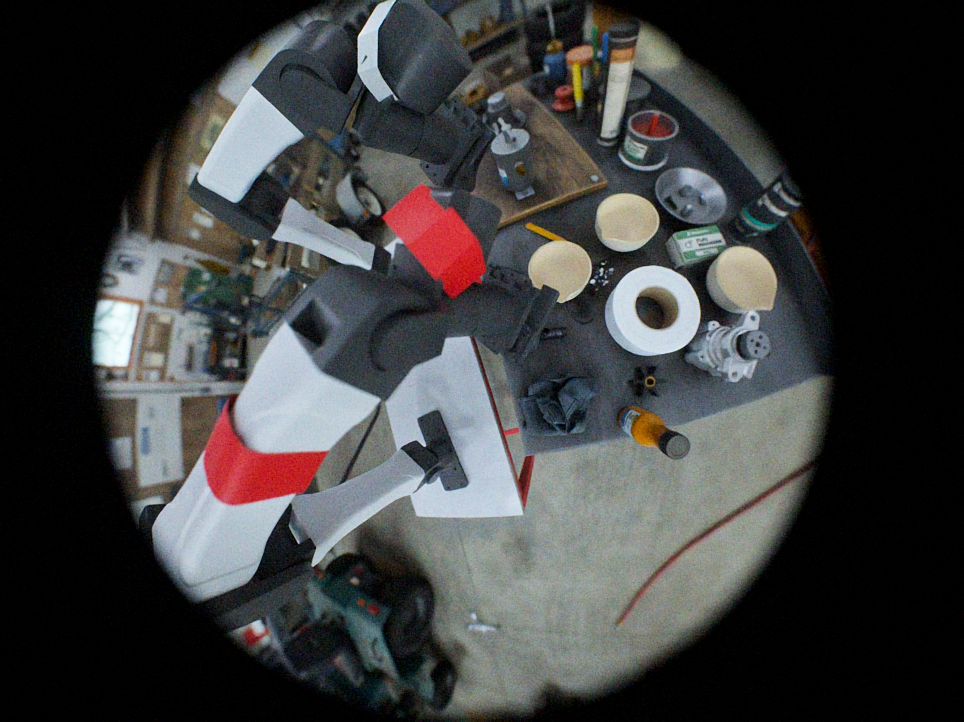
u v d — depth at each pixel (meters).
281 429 0.074
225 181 0.145
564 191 0.377
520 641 0.944
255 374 0.084
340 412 0.095
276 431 0.073
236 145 0.115
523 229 0.430
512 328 0.218
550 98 0.423
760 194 0.161
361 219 1.574
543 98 0.433
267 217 0.218
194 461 1.577
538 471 1.118
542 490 1.091
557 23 0.802
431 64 0.087
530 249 0.420
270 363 0.085
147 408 1.268
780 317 0.196
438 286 0.124
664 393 0.289
